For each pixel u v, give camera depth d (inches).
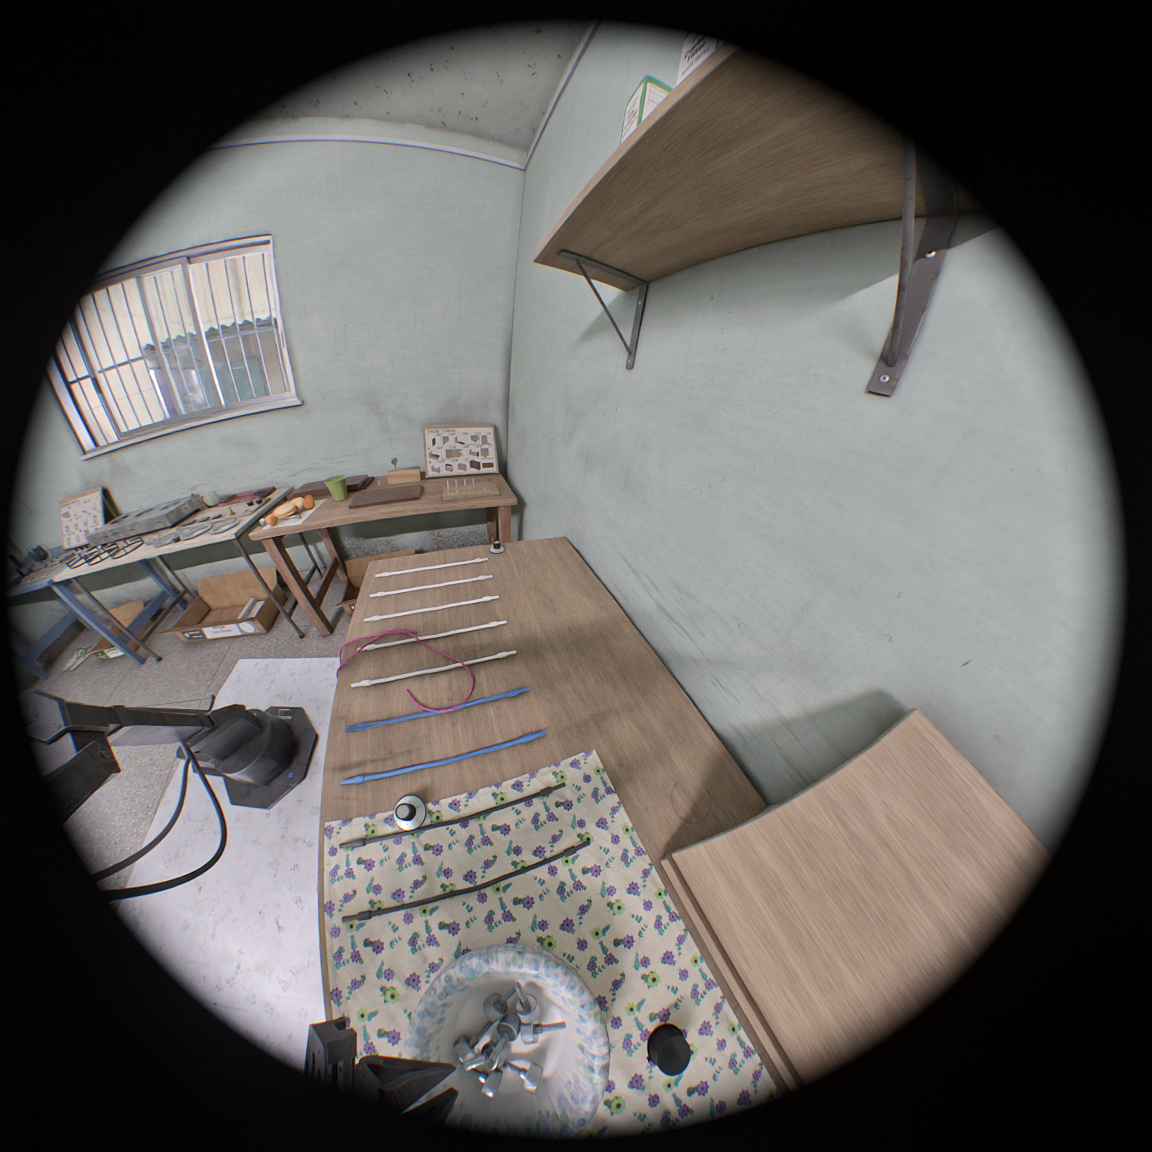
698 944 6.17
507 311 43.44
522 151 21.28
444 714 14.82
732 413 11.87
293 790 10.88
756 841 7.17
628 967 5.63
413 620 20.56
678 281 11.61
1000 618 3.36
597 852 9.76
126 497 23.54
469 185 23.84
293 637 46.02
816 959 3.43
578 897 8.04
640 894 8.16
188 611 37.11
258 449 37.74
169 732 5.09
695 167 3.94
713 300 10.27
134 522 20.87
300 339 30.45
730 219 5.91
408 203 22.88
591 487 28.11
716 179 4.19
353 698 14.22
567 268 13.26
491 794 11.57
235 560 46.90
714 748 14.53
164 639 33.50
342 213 19.69
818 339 6.83
